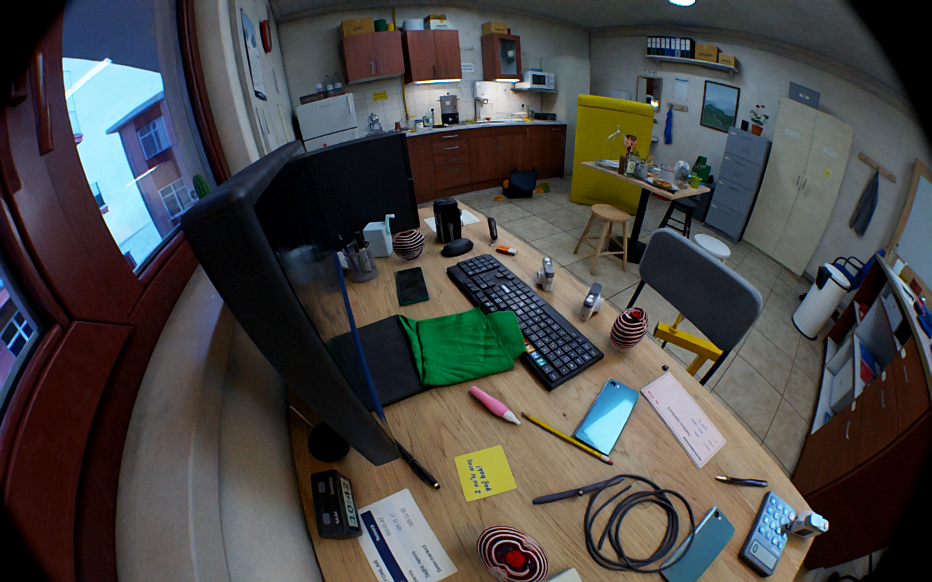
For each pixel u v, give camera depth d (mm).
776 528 148
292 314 131
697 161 2485
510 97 3251
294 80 2087
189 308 310
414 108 2893
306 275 183
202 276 384
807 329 1099
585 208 2885
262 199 116
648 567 208
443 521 312
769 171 1555
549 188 3366
